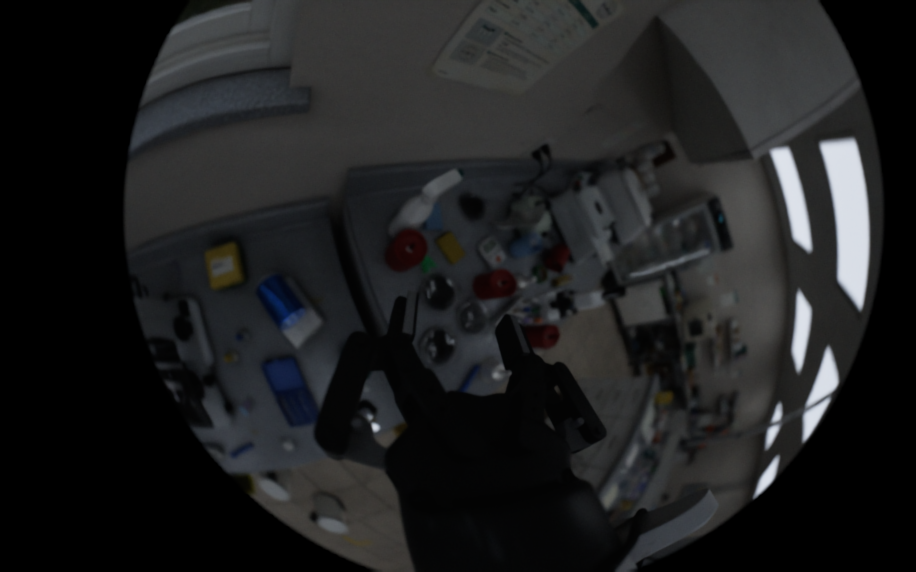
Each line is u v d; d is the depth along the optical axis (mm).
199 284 184
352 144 351
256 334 274
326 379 353
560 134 753
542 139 736
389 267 489
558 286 861
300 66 160
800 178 821
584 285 986
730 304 2084
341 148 343
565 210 927
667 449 823
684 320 2227
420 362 87
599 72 442
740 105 220
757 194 1732
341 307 463
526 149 770
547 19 255
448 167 599
